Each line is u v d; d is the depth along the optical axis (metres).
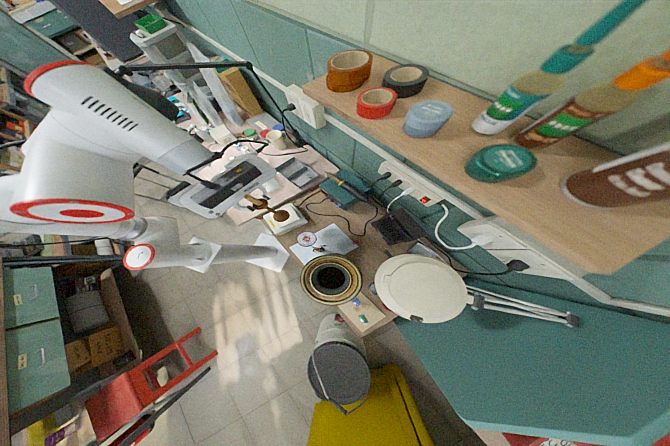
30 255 1.128
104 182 0.189
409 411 0.734
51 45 2.494
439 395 0.963
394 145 0.197
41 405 0.890
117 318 1.202
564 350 0.257
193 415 1.089
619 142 0.152
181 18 0.837
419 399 0.969
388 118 0.207
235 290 1.326
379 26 0.223
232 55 0.674
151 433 1.087
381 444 0.648
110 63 1.358
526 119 0.181
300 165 0.745
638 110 0.133
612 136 0.151
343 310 0.525
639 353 0.214
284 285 1.288
